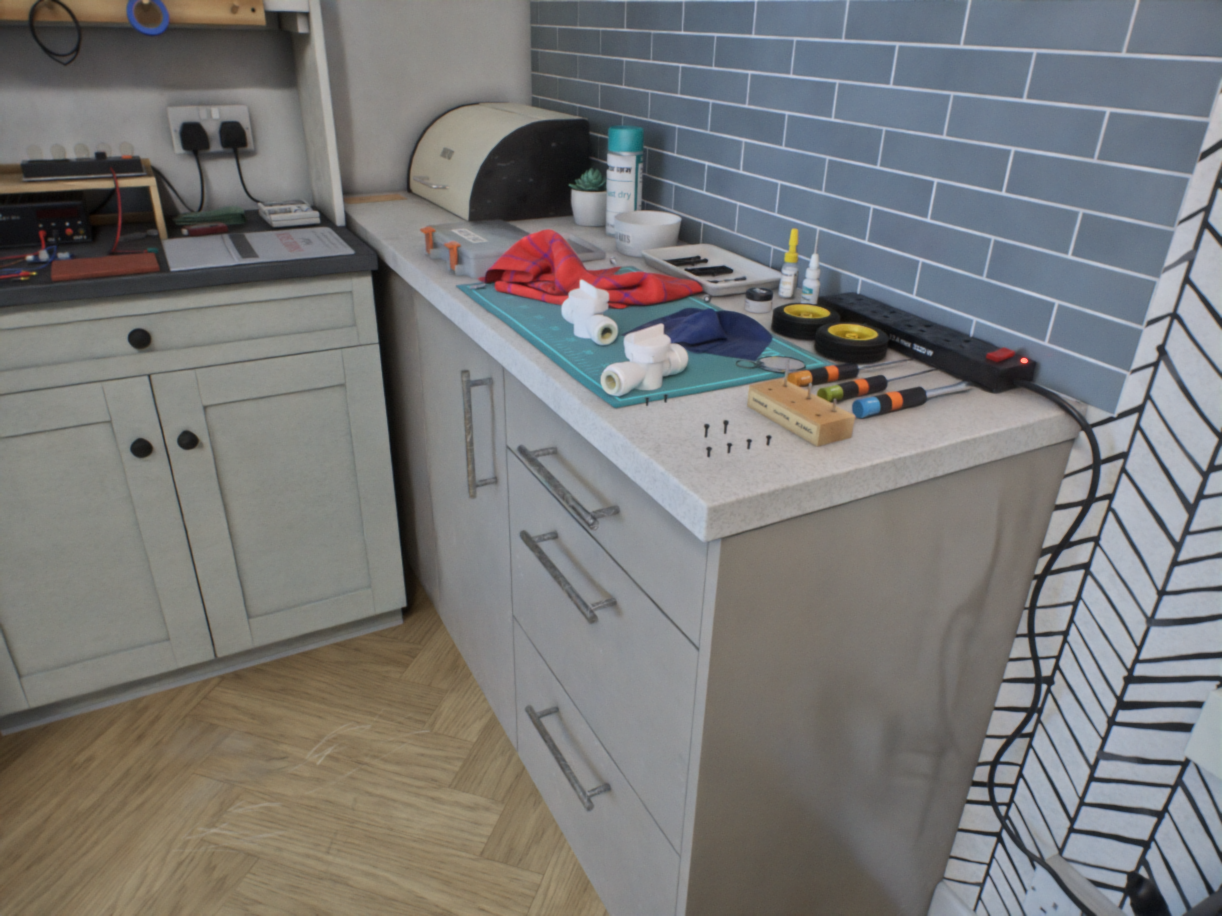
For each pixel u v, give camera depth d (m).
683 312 1.170
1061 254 0.932
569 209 1.756
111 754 1.635
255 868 1.426
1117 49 0.837
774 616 0.838
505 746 1.677
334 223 1.728
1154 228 0.840
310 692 1.797
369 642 1.944
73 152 1.655
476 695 1.801
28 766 1.605
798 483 0.768
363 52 1.819
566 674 1.189
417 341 1.543
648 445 0.825
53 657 1.597
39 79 1.585
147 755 1.635
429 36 1.866
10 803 1.530
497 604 1.422
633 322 1.149
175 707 1.749
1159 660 0.926
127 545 1.575
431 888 1.402
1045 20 0.894
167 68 1.670
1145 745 0.961
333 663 1.878
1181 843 0.946
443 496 1.597
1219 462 0.832
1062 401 0.922
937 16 1.008
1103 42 0.847
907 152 1.086
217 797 1.552
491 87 1.973
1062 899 1.063
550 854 1.464
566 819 1.322
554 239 1.246
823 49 1.177
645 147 1.631
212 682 1.816
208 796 1.554
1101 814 1.030
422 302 1.461
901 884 1.237
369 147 1.903
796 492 0.772
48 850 1.447
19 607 1.531
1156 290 0.852
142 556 1.597
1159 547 0.902
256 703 1.764
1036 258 0.957
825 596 0.863
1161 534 0.897
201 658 1.731
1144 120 0.828
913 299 1.125
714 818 0.936
